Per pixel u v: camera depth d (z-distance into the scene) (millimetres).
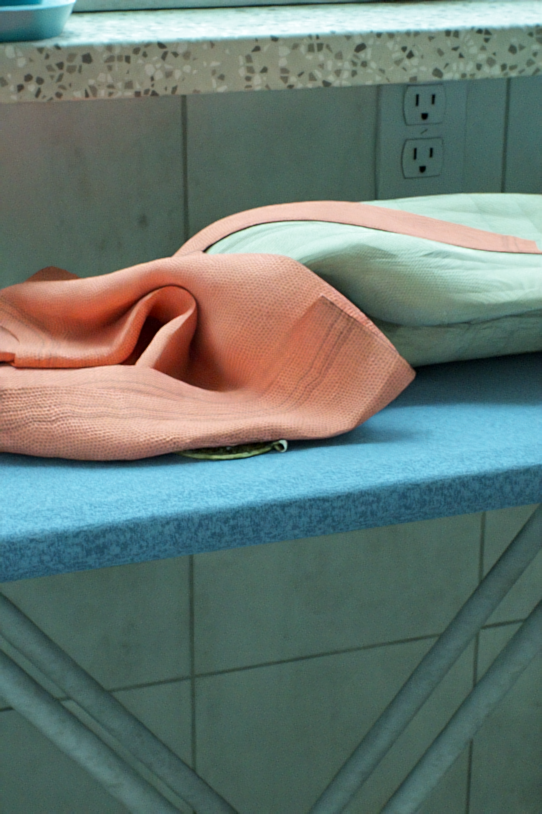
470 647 1342
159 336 839
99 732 1249
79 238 1108
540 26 1039
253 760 1307
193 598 1237
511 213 991
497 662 1000
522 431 809
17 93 940
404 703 1054
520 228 979
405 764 1362
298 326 818
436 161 1172
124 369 811
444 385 873
